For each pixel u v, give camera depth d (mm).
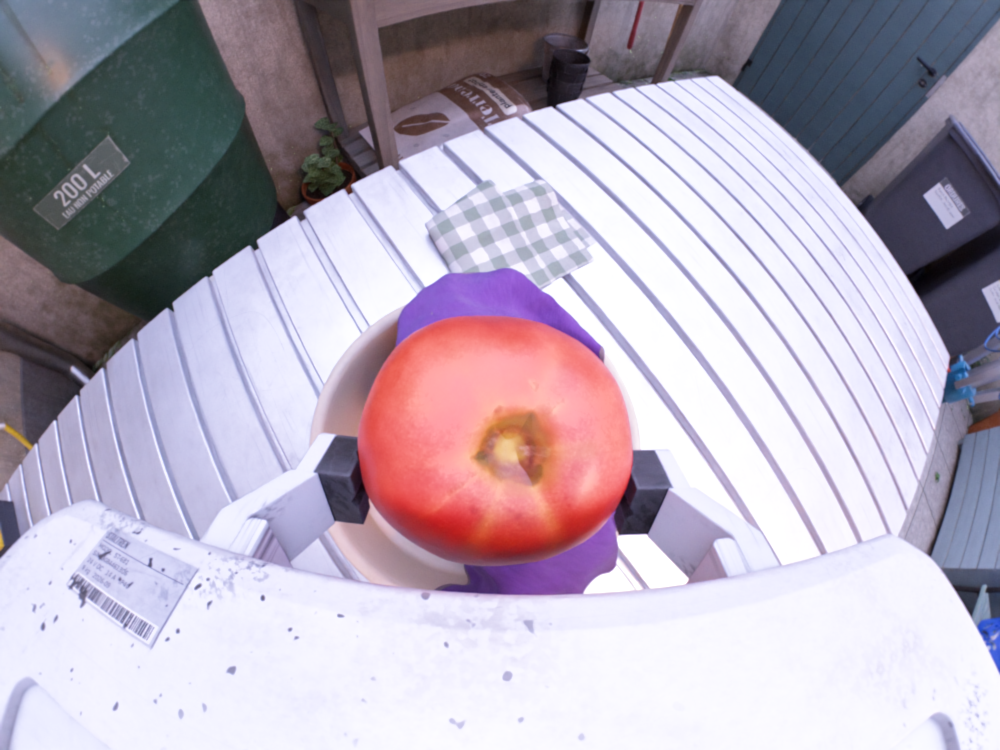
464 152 378
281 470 264
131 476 240
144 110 278
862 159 1358
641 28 1288
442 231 318
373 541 221
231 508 61
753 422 308
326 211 340
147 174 344
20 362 533
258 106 765
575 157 390
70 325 729
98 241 338
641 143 420
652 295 341
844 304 373
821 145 1529
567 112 421
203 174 442
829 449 307
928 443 324
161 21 217
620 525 86
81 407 254
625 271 356
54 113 158
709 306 342
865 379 341
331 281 317
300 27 635
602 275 340
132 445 249
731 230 388
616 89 1243
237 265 315
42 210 224
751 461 296
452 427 64
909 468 309
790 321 350
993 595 486
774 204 413
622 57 1444
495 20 957
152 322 288
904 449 321
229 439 265
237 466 259
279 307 317
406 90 1057
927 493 1043
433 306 209
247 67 639
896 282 414
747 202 404
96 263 365
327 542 258
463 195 357
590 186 377
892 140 1099
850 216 450
